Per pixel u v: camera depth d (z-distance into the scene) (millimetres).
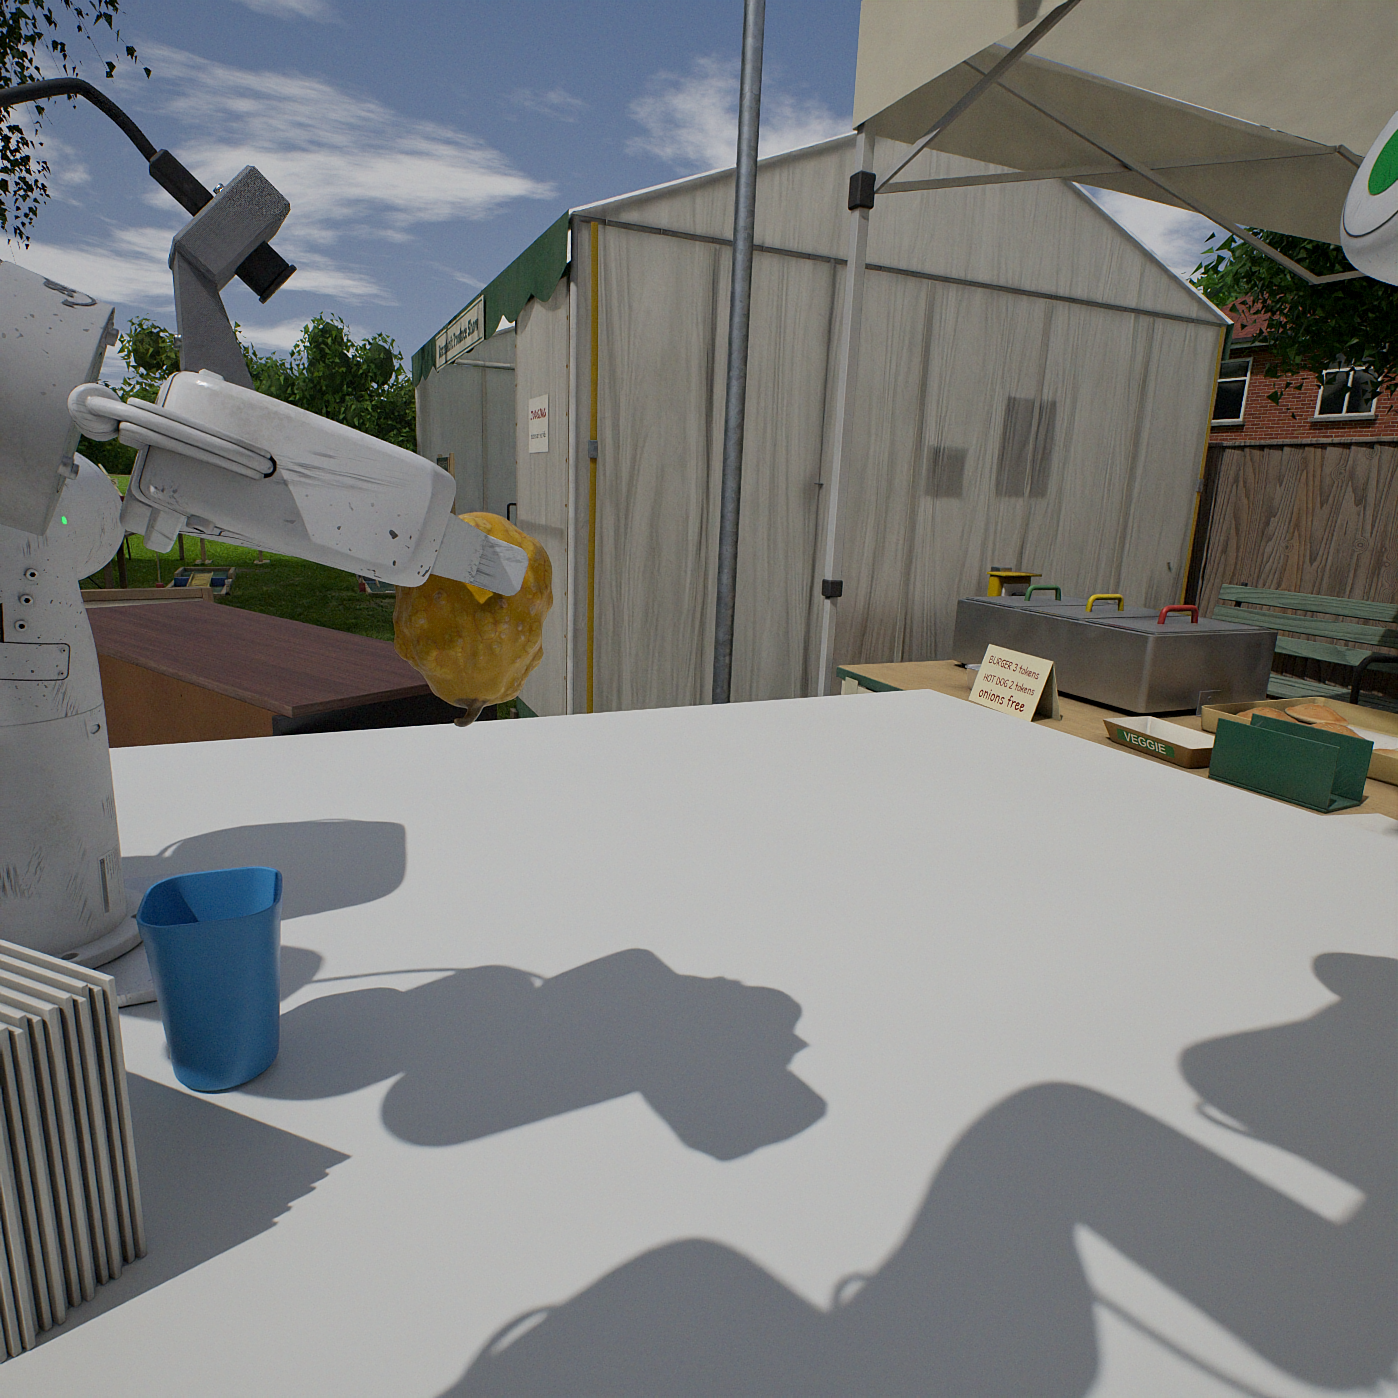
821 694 2206
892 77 1803
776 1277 366
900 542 3804
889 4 1801
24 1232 321
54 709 522
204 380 223
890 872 765
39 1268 324
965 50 1612
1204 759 1412
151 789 887
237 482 226
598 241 3027
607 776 986
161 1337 329
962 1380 326
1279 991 601
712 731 1189
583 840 806
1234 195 2434
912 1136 450
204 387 222
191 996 438
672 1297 354
